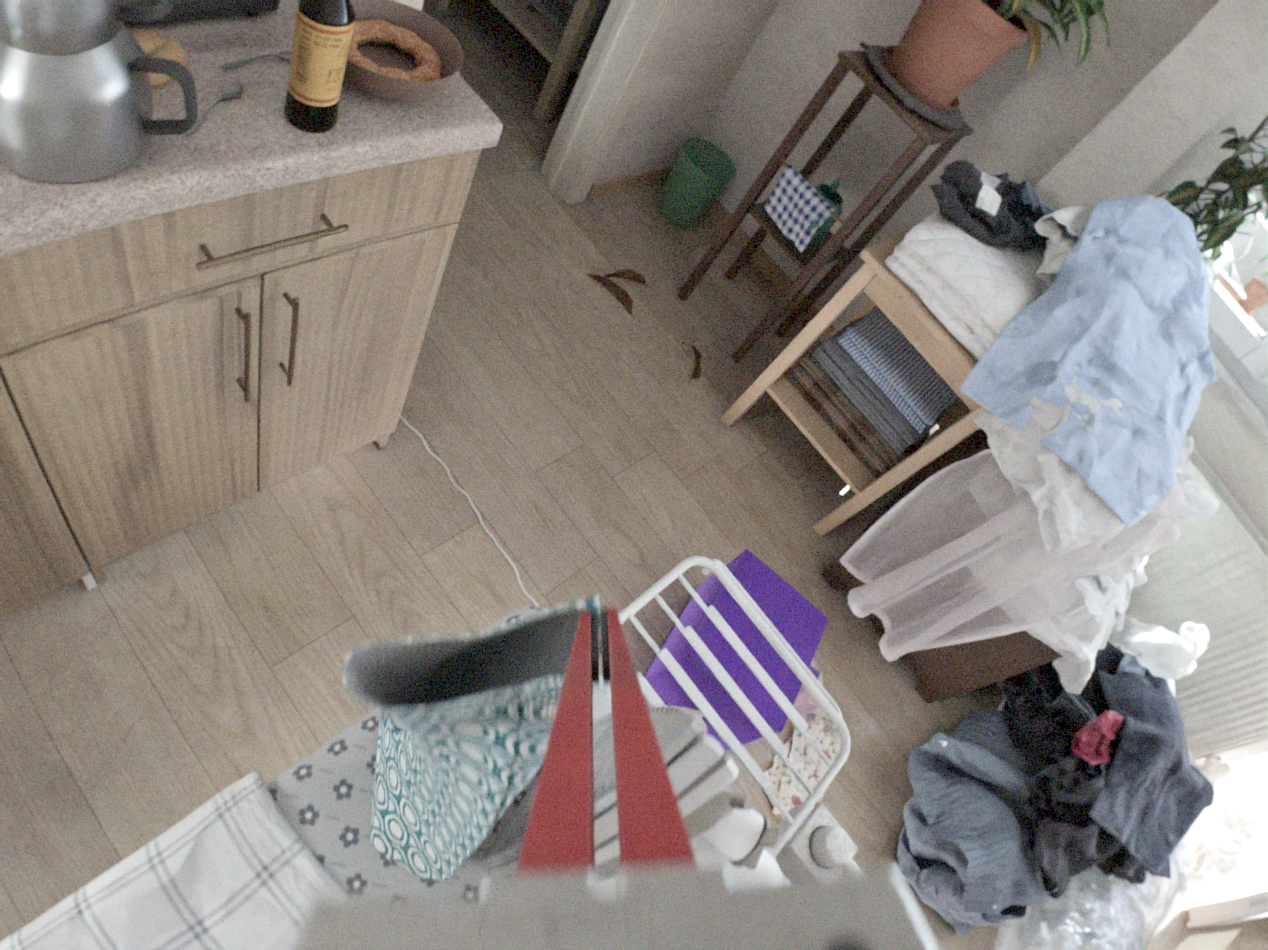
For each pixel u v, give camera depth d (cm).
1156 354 143.7
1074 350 143.6
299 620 138.1
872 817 171.4
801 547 207.7
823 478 227.5
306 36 68.8
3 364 70.5
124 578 127.2
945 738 165.7
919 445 206.1
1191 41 143.9
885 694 193.2
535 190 238.8
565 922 8.5
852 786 173.6
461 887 50.5
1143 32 161.8
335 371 120.7
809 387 205.7
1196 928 199.8
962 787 164.7
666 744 34.5
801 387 208.1
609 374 209.7
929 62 164.2
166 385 93.3
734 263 255.8
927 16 159.8
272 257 88.5
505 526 168.9
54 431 84.1
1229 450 188.2
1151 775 153.1
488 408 184.3
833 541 214.8
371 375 130.4
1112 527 141.2
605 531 180.6
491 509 169.6
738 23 219.9
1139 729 152.6
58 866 100.1
